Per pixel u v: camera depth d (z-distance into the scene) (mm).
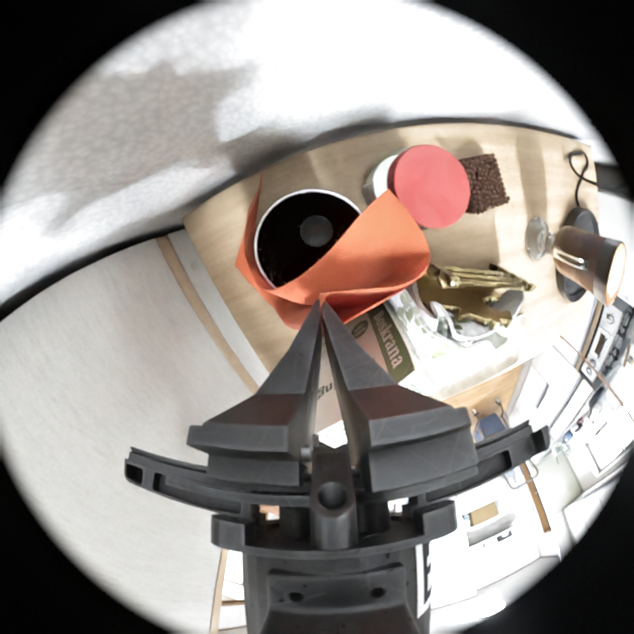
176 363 206
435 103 105
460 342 188
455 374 303
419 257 130
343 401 81
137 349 160
